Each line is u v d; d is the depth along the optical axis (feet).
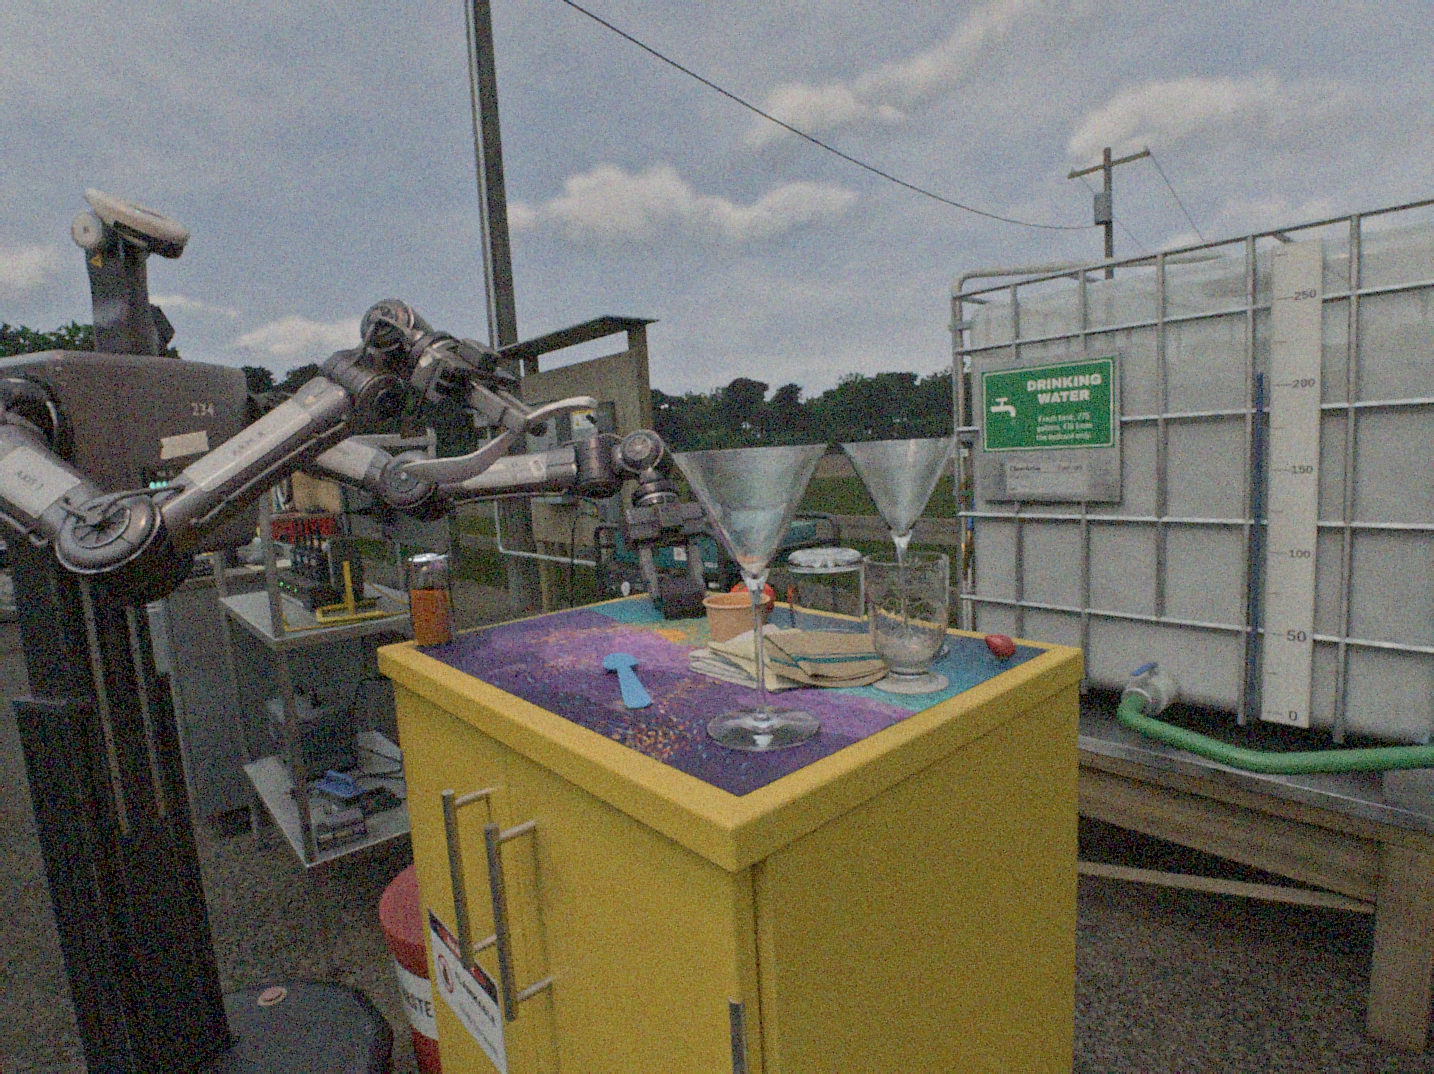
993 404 6.067
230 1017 4.268
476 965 2.638
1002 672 2.185
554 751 1.894
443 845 2.744
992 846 2.081
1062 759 2.353
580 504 17.102
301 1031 4.142
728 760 1.679
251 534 3.653
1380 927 4.527
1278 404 4.624
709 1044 1.589
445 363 2.553
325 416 2.644
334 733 7.388
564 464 3.591
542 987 2.148
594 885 1.891
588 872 1.907
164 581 2.398
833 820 1.608
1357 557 4.518
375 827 6.298
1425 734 4.357
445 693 2.434
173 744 3.844
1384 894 4.496
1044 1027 2.386
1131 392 5.399
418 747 2.819
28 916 6.823
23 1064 4.998
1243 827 5.136
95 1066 3.656
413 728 2.836
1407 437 4.271
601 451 3.570
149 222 3.107
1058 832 2.365
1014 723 2.127
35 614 3.376
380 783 7.195
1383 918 4.511
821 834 1.583
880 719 1.872
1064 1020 2.490
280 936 6.411
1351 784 4.745
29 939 6.461
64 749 3.392
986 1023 2.121
